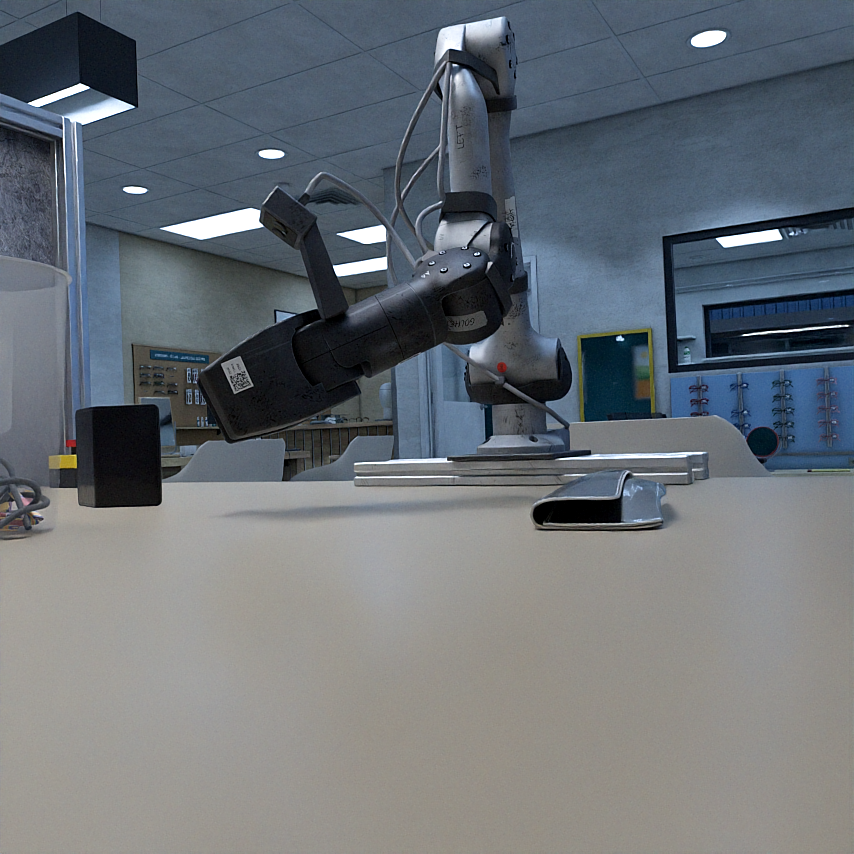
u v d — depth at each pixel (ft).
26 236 4.676
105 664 0.733
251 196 22.541
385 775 0.467
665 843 0.378
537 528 1.655
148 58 14.319
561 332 18.352
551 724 0.539
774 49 14.930
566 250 18.282
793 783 0.436
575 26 13.798
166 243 27.171
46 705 0.621
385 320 2.284
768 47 14.821
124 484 2.734
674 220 17.115
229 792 0.453
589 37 14.202
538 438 3.119
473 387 3.202
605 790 0.437
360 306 2.312
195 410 27.934
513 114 17.487
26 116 4.596
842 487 2.388
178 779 0.473
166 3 12.589
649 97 16.870
